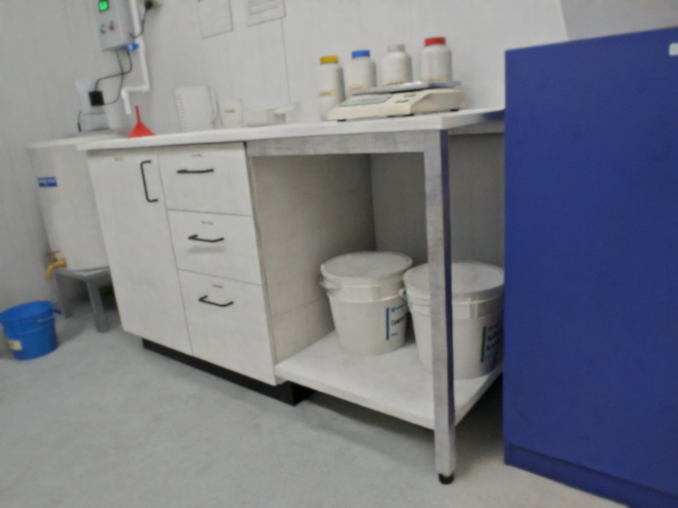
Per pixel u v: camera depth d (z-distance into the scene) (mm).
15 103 2488
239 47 2075
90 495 1300
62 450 1500
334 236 1702
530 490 1192
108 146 1724
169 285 1773
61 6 2606
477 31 1475
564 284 1055
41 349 2163
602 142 940
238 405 1670
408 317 1805
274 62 1982
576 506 1131
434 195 1043
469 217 1650
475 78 1516
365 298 1471
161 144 1531
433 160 1024
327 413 1583
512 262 1113
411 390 1336
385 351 1546
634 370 1012
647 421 1022
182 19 2243
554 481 1213
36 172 2266
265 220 1444
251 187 1392
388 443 1413
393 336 1541
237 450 1439
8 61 2442
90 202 2270
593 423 1095
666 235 915
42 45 2556
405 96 1137
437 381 1165
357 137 1131
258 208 1418
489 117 1134
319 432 1490
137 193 1743
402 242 1838
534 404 1171
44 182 2251
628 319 994
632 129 904
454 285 1323
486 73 1492
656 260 936
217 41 2145
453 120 995
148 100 2559
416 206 1762
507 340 1171
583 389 1089
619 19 943
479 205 1618
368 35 1698
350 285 1467
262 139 1314
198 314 1707
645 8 913
